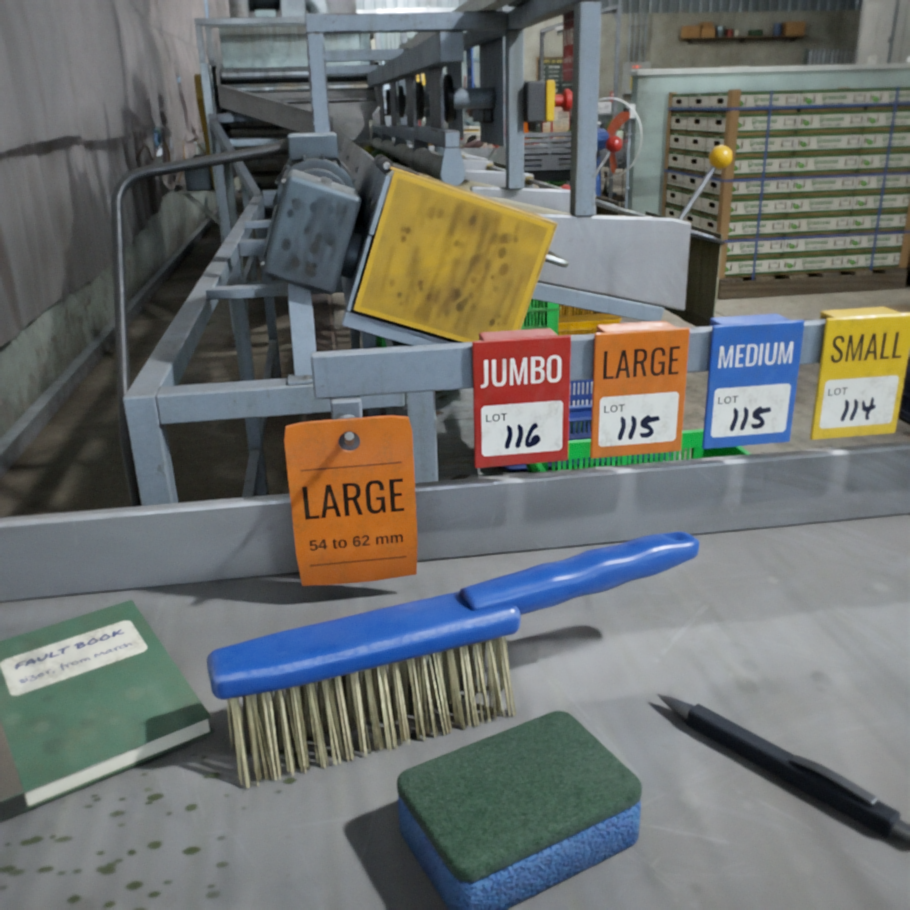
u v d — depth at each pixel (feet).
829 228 17.045
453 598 1.556
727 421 2.014
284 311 17.177
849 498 2.217
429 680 1.577
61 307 12.921
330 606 1.926
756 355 1.964
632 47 54.412
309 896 1.220
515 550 2.127
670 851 1.276
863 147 16.558
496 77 5.966
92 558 1.968
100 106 14.842
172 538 1.980
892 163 16.756
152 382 3.783
